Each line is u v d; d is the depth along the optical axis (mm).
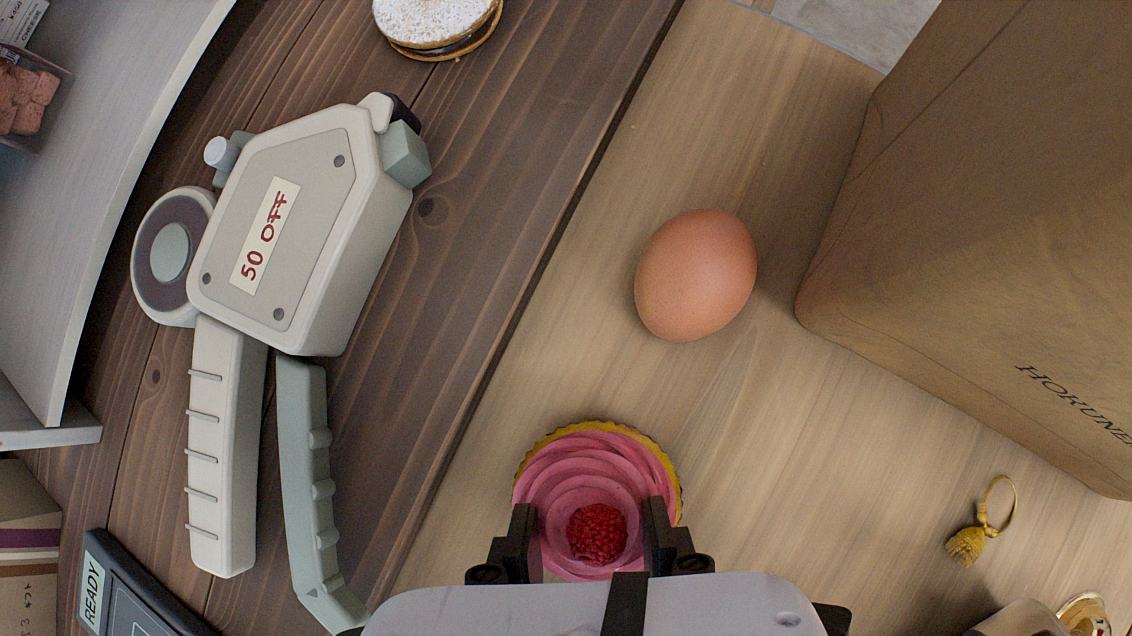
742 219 264
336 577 231
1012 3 99
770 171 264
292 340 217
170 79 227
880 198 181
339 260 219
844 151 260
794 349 258
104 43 239
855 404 252
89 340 279
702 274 220
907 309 151
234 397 228
